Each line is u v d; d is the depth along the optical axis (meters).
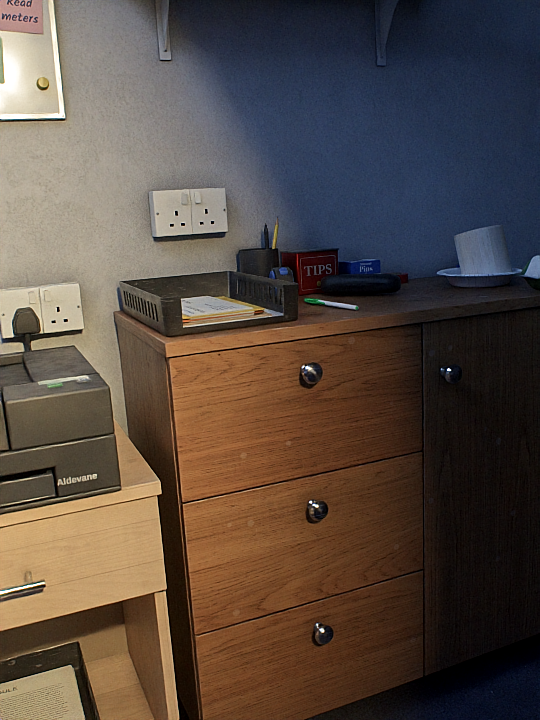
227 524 1.104
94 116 1.293
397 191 1.572
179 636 1.227
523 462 1.329
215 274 1.396
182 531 1.096
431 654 1.325
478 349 1.238
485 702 1.376
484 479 1.298
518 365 1.281
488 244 1.383
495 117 1.641
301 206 1.488
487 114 1.630
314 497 1.158
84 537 1.004
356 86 1.488
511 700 1.376
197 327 1.061
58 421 0.945
